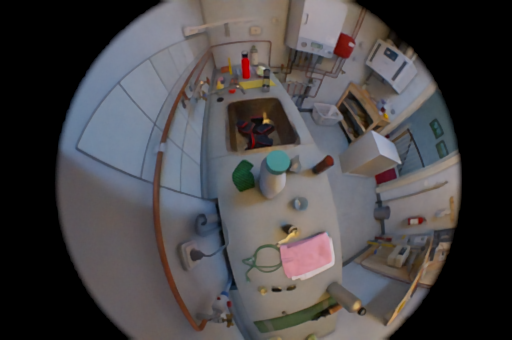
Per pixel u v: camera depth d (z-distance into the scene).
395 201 0.968
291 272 0.392
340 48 0.436
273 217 0.475
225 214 0.475
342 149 1.630
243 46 0.646
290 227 0.384
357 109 1.251
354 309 0.144
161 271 0.132
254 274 0.402
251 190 0.505
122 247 0.071
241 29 0.432
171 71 0.196
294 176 0.525
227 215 0.474
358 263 0.926
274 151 0.249
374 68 0.469
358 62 0.611
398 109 0.570
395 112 0.649
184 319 0.094
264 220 0.471
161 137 0.199
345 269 0.968
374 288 0.378
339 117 1.598
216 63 0.789
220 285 0.352
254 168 0.533
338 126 1.782
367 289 0.432
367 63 0.513
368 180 1.487
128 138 0.111
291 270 0.395
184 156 0.344
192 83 0.379
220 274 0.400
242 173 0.519
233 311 0.296
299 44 0.491
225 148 0.561
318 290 0.363
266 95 0.691
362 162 1.077
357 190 1.435
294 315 0.308
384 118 0.799
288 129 0.657
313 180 0.522
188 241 0.270
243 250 0.434
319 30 0.289
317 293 0.357
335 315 0.276
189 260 0.223
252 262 0.419
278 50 0.725
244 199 0.494
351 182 1.470
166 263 0.133
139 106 0.122
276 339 0.221
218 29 0.379
